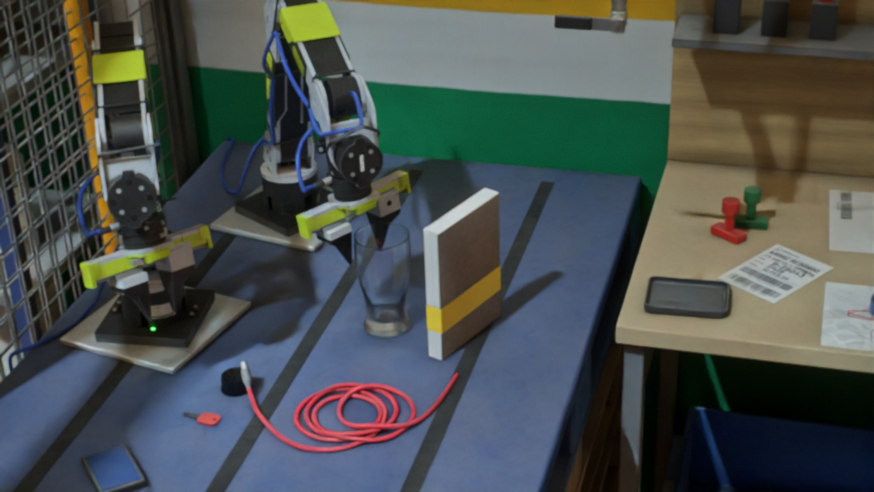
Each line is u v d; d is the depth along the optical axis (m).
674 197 2.411
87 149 2.405
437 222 1.991
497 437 1.905
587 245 2.350
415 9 2.542
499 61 2.549
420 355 2.082
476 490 1.810
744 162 2.499
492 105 2.595
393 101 2.644
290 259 2.340
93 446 1.915
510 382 2.015
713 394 2.775
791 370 2.703
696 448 2.653
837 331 2.038
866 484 2.594
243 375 1.992
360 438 1.893
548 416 1.943
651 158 2.564
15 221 2.479
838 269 2.188
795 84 2.406
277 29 2.174
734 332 2.044
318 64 2.034
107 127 1.918
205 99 2.748
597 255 2.320
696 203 2.390
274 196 2.411
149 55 2.732
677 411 2.817
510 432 1.914
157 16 2.602
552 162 2.620
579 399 2.059
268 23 2.191
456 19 2.531
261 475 1.850
